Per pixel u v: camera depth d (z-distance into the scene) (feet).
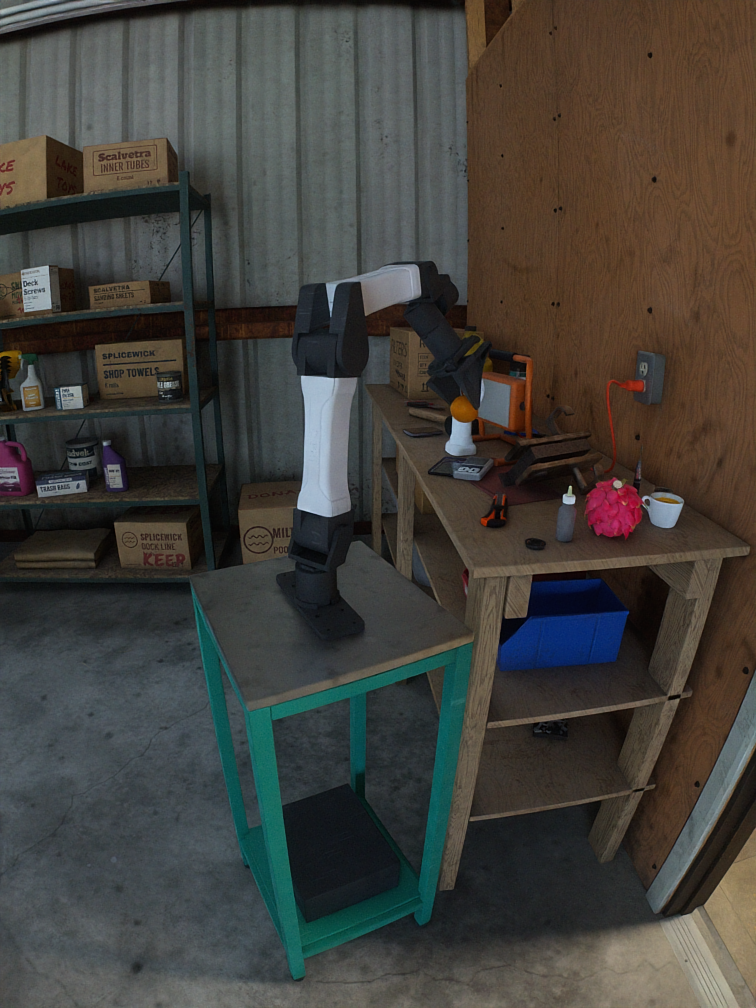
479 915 3.455
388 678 2.346
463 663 2.525
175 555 8.136
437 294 2.908
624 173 3.683
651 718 3.290
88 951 3.059
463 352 3.050
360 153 8.401
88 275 8.710
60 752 5.037
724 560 2.960
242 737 5.439
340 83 7.891
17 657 6.548
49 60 7.321
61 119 7.728
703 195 2.824
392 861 3.220
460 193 8.609
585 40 3.789
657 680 3.259
